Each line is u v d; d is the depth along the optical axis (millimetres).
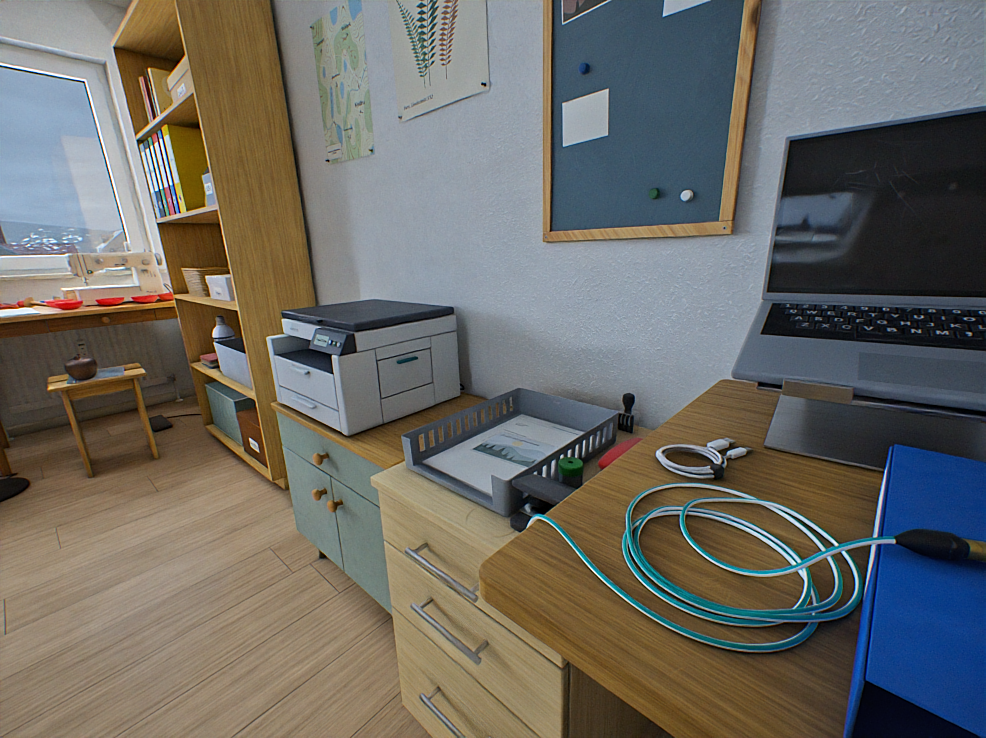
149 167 2024
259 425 1898
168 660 1135
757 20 681
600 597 322
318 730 955
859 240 593
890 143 559
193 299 2037
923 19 582
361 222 1540
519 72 991
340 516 1165
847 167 586
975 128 517
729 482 465
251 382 1837
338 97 1461
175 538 1615
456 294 1295
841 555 356
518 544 381
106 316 2300
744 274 780
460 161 1168
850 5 623
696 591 324
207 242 2320
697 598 313
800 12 658
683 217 817
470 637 693
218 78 1498
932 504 334
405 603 821
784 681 258
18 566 1509
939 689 202
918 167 549
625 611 309
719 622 296
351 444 1011
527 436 904
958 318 526
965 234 536
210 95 1489
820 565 346
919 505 333
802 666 267
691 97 766
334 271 1742
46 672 1121
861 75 630
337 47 1406
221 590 1358
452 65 1112
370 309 1221
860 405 639
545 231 1019
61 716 1013
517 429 940
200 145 1819
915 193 554
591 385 1048
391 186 1385
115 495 1924
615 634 291
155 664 1126
